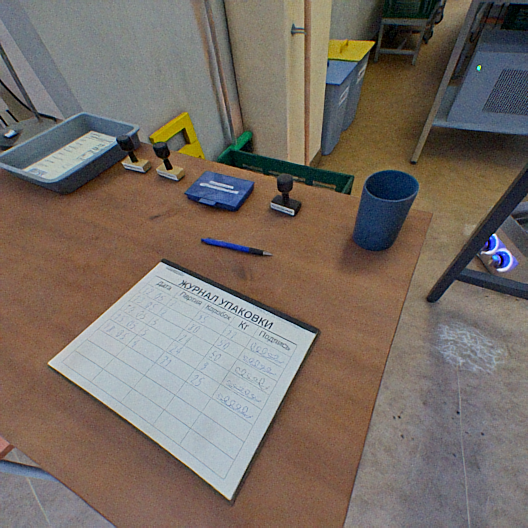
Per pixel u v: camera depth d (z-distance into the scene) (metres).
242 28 1.183
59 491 0.947
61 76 0.776
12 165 0.651
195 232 0.522
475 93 1.554
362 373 0.348
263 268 0.460
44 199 0.603
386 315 0.394
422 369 1.089
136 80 0.943
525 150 1.855
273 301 0.420
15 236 0.540
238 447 0.303
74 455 0.320
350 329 0.384
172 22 0.992
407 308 1.248
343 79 1.664
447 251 1.423
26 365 0.387
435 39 3.080
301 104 1.436
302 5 1.160
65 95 0.825
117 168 0.661
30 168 0.661
